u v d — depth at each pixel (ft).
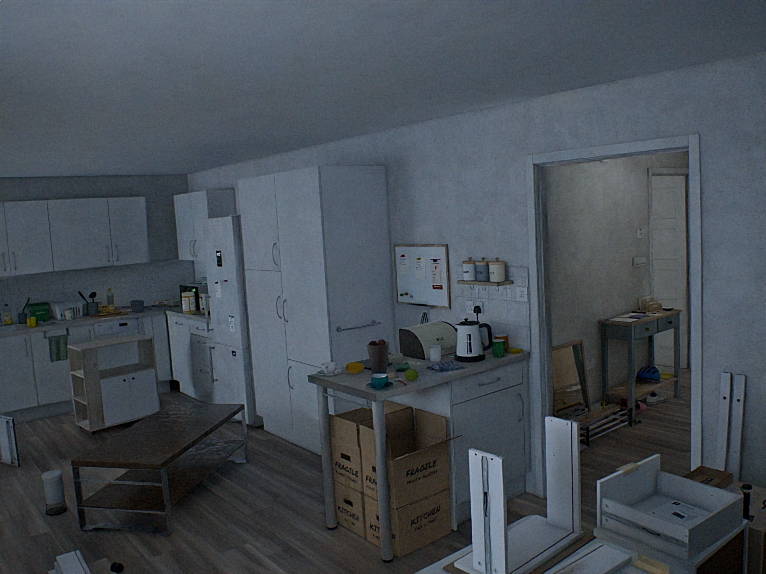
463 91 11.200
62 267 21.539
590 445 15.773
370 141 16.185
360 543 11.676
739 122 9.403
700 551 7.244
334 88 10.308
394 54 8.329
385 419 11.971
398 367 11.968
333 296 15.020
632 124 10.742
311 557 11.270
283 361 16.773
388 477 11.080
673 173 20.331
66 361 20.930
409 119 14.191
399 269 15.788
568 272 17.109
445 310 14.744
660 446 15.378
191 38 7.030
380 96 11.242
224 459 14.805
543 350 12.788
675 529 7.192
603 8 6.765
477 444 12.188
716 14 7.122
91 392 18.601
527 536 6.587
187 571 10.981
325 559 11.178
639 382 18.780
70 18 6.049
